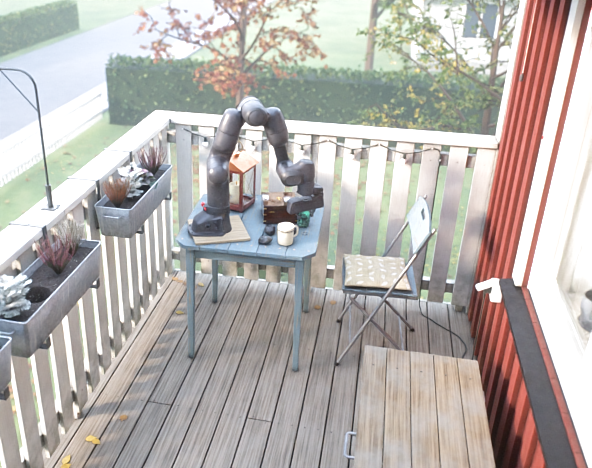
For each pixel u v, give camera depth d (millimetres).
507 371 2755
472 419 2467
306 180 3229
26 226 2486
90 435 2991
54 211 2612
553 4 2604
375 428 2418
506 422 2660
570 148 2369
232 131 3045
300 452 2918
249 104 3009
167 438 2986
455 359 2799
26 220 2534
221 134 3059
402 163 3605
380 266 3446
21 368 2476
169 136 3914
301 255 3094
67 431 2939
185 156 3922
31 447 2620
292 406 3190
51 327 2248
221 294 4116
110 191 2849
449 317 3913
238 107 3091
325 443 2970
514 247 2876
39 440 2682
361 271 3402
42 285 2320
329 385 3335
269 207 3364
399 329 3792
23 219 2542
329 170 3757
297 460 2875
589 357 1919
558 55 2516
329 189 3806
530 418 2297
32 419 2604
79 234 2441
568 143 2396
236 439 2985
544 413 2055
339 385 3336
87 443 2952
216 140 3086
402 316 3915
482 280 3529
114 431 3022
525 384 2207
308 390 3298
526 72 3043
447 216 3716
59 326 2751
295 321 3302
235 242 3208
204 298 4071
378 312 3951
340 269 4010
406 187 3698
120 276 3380
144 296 3779
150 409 3158
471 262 3800
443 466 2255
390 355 2819
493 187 3495
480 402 2554
